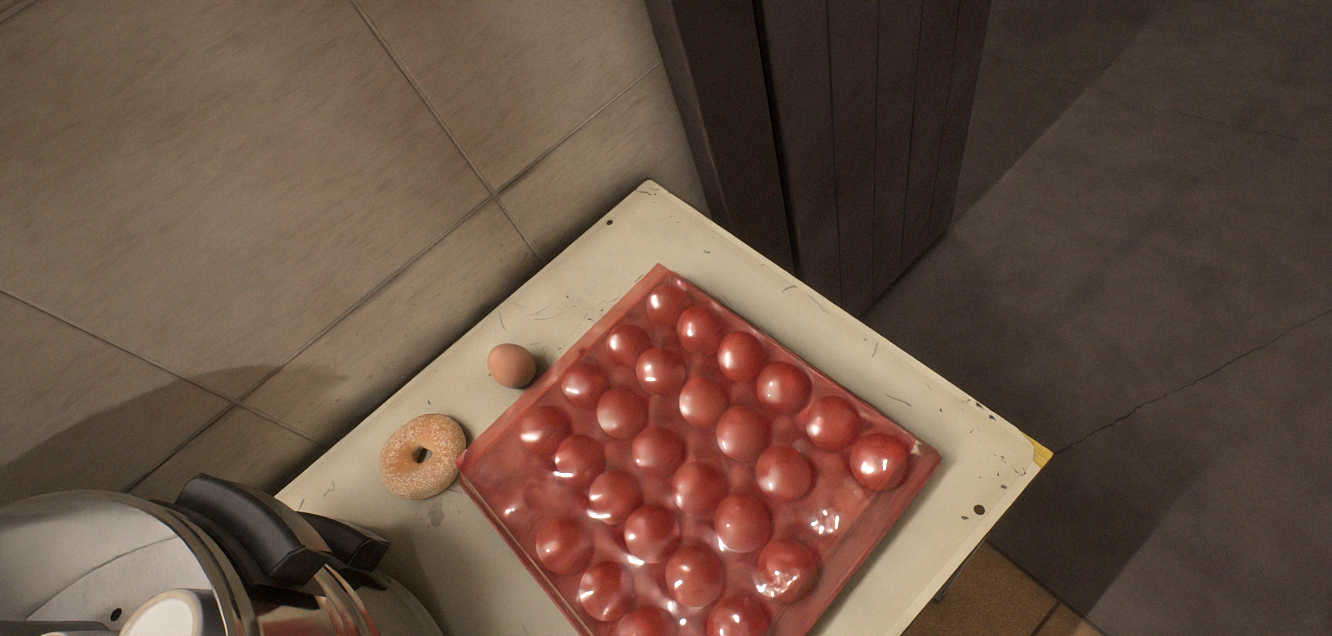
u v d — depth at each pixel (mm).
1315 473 1070
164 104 417
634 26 629
